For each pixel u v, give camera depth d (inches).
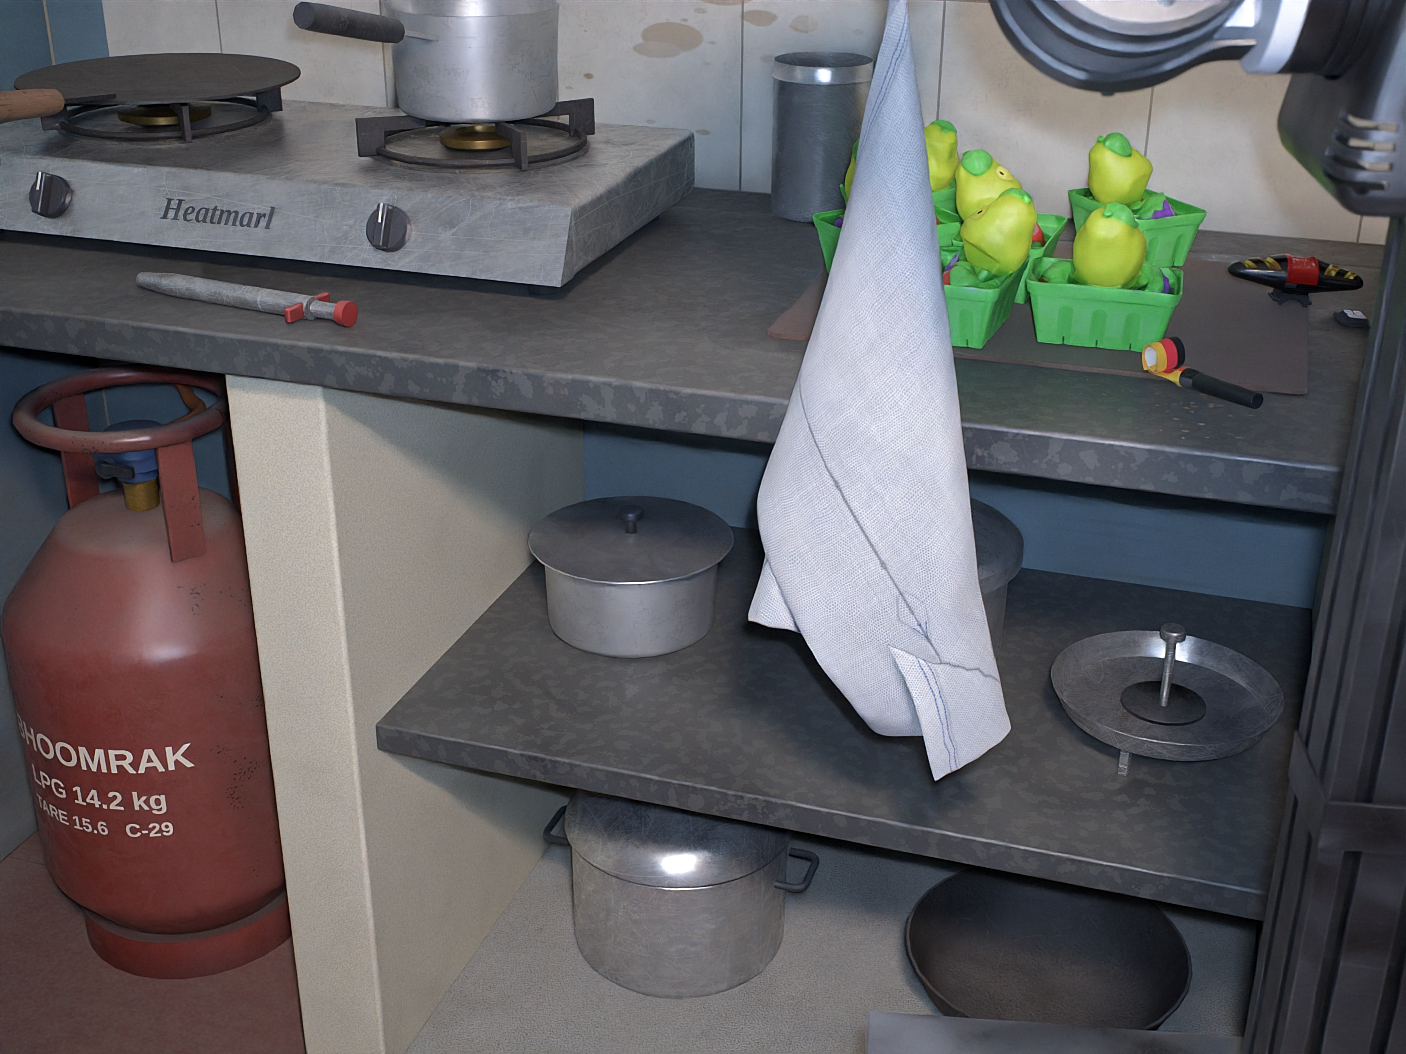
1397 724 28.98
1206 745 54.41
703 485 74.49
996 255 49.35
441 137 59.14
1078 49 24.93
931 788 55.97
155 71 65.13
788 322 52.18
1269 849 52.97
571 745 58.24
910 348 41.20
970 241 49.55
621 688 61.79
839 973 70.00
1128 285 48.80
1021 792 55.78
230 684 67.30
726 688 61.84
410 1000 65.65
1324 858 30.23
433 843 65.71
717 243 61.12
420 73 56.54
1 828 80.22
